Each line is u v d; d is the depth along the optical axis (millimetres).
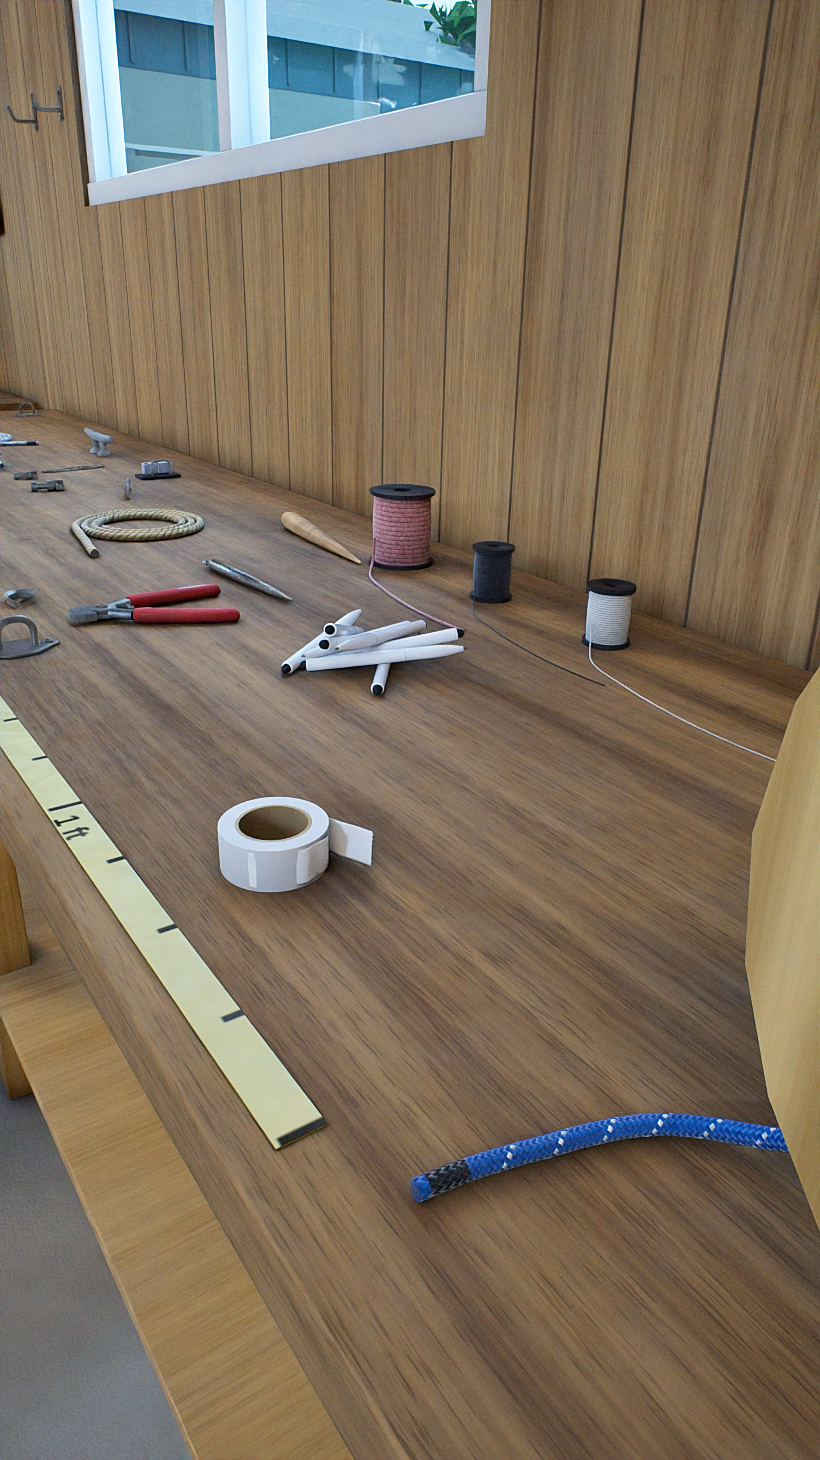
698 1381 287
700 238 867
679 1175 354
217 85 1554
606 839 573
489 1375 287
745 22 790
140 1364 1084
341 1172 352
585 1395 282
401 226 1216
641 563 1005
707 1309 307
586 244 976
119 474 1668
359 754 672
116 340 2126
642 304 935
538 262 1036
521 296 1068
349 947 474
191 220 1699
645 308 933
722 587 927
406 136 1187
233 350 1671
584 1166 357
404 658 802
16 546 1191
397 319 1264
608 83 913
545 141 992
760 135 800
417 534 1116
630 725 728
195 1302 919
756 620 903
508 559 1002
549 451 1083
